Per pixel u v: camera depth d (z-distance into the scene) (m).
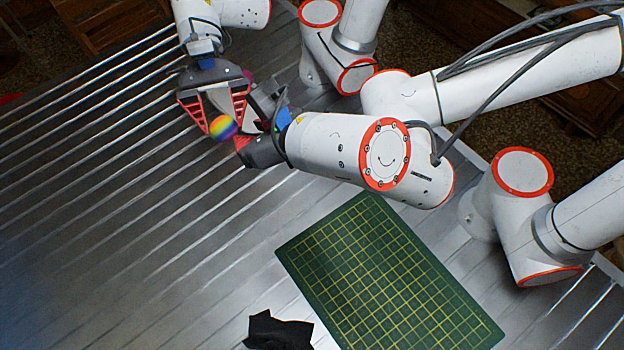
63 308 0.935
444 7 2.168
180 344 0.883
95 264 0.982
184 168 1.110
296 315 0.899
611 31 0.483
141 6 2.034
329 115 0.481
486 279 0.913
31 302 0.946
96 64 1.310
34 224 1.045
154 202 1.055
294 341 0.845
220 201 1.046
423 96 0.534
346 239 0.974
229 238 0.995
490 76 0.514
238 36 1.335
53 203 1.071
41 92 1.265
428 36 2.439
